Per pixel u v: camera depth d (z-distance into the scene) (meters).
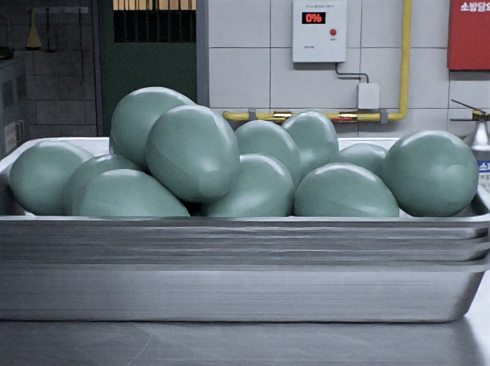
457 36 3.007
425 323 0.572
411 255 0.547
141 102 0.625
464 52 3.020
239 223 0.535
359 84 3.055
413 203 0.583
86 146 0.775
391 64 3.091
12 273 0.554
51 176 0.649
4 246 0.541
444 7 3.041
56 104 7.444
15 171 0.656
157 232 0.546
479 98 3.114
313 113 0.738
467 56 3.023
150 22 9.239
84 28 7.288
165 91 0.634
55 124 7.490
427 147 0.578
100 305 0.564
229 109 3.140
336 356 0.525
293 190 0.624
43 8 7.247
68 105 7.445
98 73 7.373
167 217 0.541
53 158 0.654
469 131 3.143
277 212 0.608
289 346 0.538
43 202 0.653
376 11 3.048
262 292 0.558
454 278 0.551
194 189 0.560
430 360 0.519
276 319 0.568
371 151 0.652
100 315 0.568
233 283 0.555
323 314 0.565
